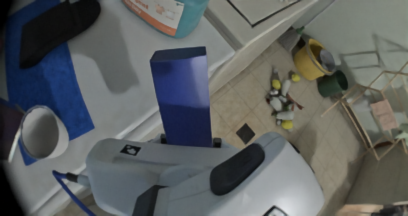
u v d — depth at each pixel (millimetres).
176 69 177
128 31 401
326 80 1801
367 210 1719
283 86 1600
